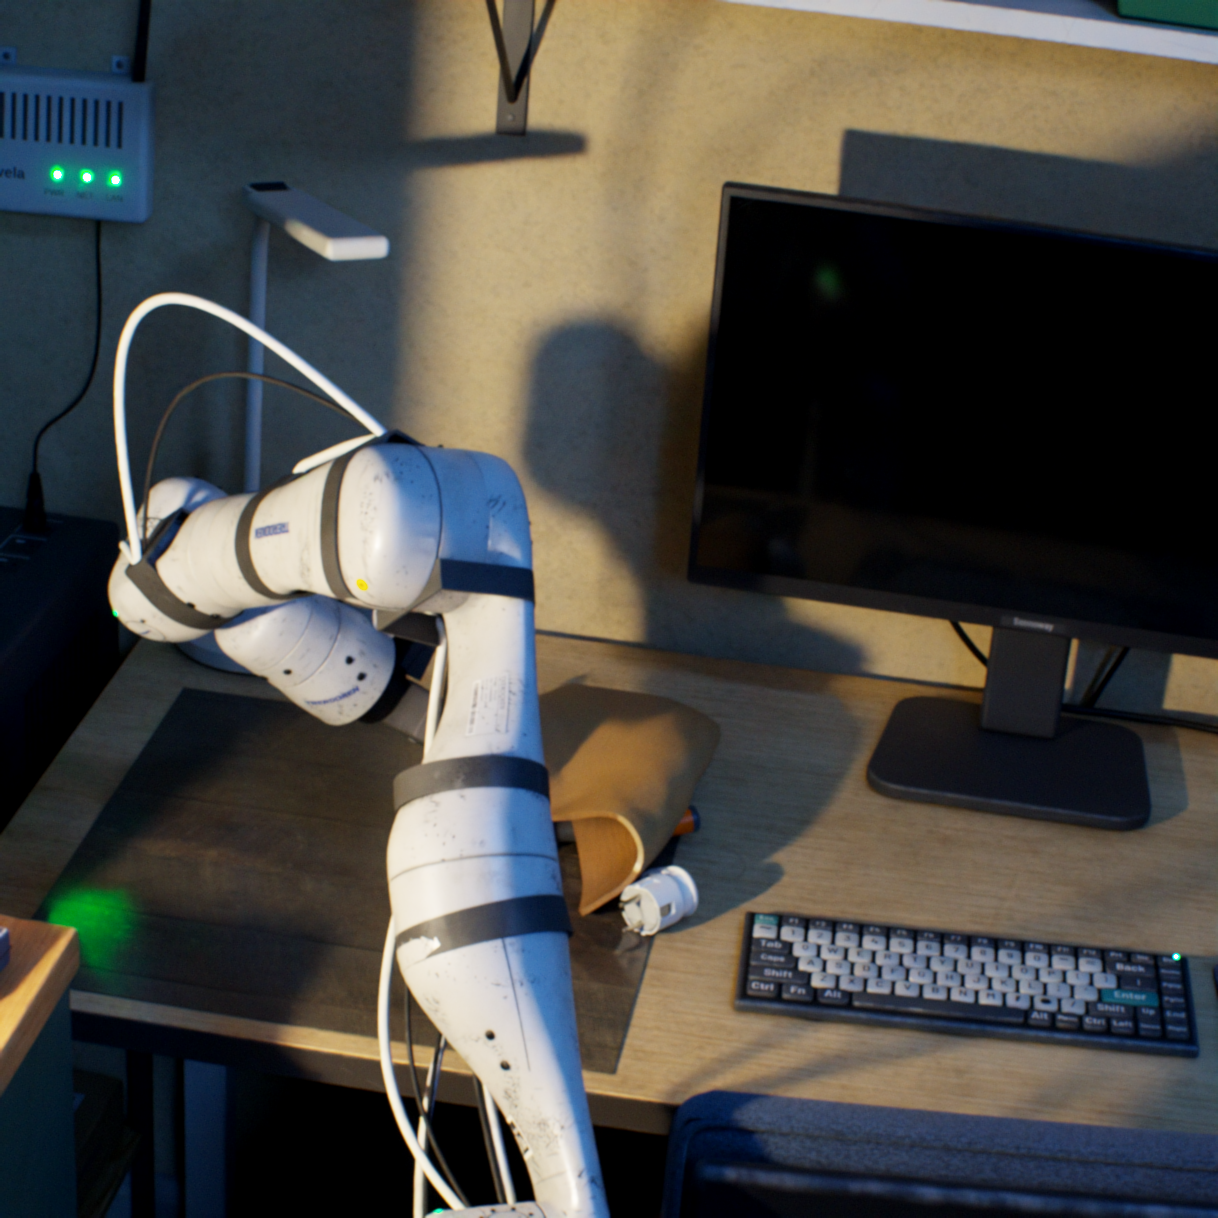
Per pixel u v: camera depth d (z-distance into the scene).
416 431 2.444
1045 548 2.204
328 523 1.596
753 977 1.963
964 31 2.236
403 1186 2.335
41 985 1.686
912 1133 1.556
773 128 2.293
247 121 2.356
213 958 1.954
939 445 2.188
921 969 1.986
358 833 2.128
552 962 1.534
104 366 2.464
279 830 2.123
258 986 1.927
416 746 2.261
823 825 2.196
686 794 2.107
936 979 1.981
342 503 1.588
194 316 2.433
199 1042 1.879
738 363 2.192
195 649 2.362
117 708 2.284
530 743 1.570
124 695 2.306
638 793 2.070
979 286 2.132
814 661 2.473
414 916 1.536
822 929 2.029
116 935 1.970
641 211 2.337
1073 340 2.135
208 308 1.665
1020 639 2.290
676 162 2.316
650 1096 1.846
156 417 2.476
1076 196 2.276
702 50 2.276
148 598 1.831
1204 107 2.230
